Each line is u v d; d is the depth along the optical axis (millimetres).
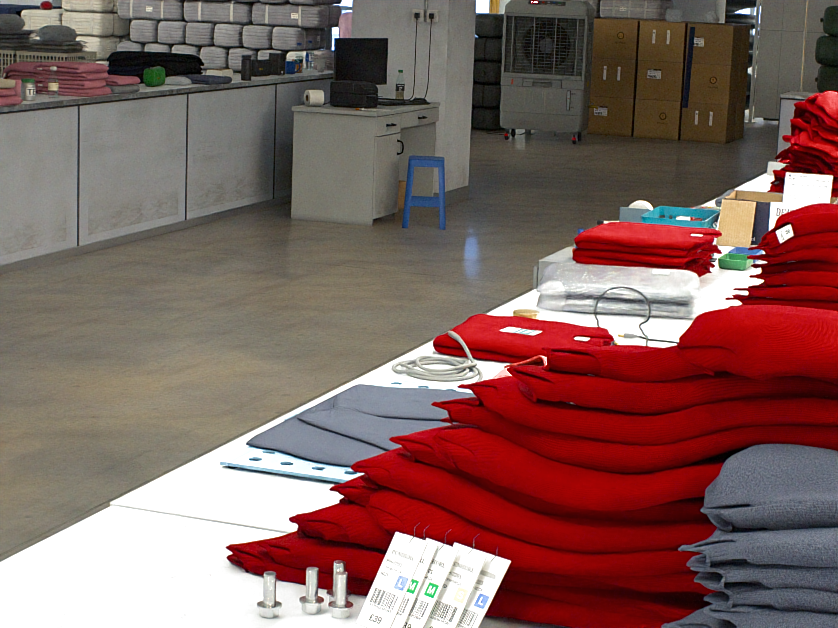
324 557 2353
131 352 7932
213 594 2331
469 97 13523
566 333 3903
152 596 2314
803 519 1933
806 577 1906
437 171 13140
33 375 7427
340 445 2997
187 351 7997
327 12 18461
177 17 18851
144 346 8065
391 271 10303
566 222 12613
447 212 12889
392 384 3491
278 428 3087
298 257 10667
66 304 8962
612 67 19448
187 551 2496
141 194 11081
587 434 2178
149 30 18908
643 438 2150
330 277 10028
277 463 2909
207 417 6857
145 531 2576
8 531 5410
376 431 3059
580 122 18331
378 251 11006
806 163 6928
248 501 2739
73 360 7731
